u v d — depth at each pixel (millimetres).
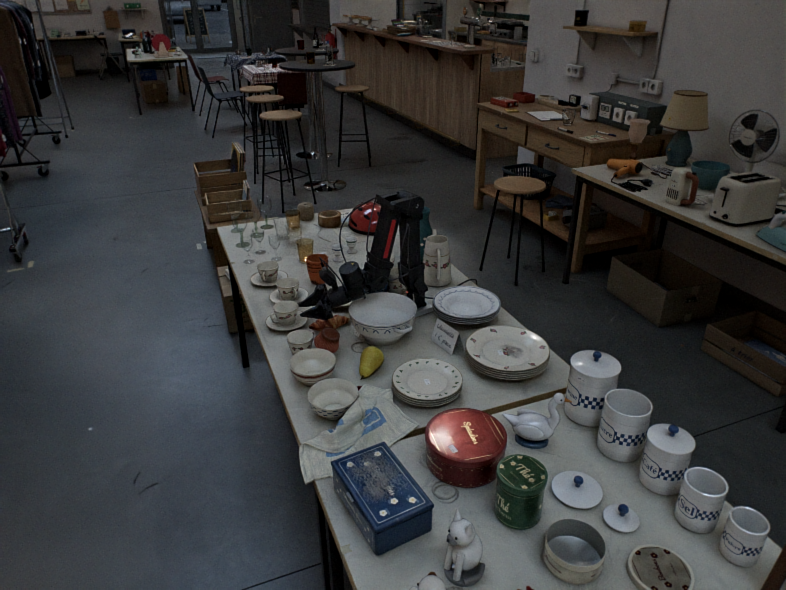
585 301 3629
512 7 9429
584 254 3963
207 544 2085
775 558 1161
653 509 1269
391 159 6474
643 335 3283
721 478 1206
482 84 6088
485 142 4815
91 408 2747
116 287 3822
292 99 6889
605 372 1440
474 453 1309
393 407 1545
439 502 1289
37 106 5855
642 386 2875
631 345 3195
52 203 5256
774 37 3127
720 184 2708
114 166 6282
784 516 2181
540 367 1668
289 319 1914
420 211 1828
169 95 10072
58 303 3637
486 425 1390
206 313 3520
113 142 7202
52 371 3007
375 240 1830
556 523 1183
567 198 4565
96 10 12056
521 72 6197
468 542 1068
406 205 1785
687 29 3608
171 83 11219
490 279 3898
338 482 1279
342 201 5268
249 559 2030
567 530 1200
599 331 3322
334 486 1314
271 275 2186
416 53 7262
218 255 3716
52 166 6293
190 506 2235
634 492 1312
